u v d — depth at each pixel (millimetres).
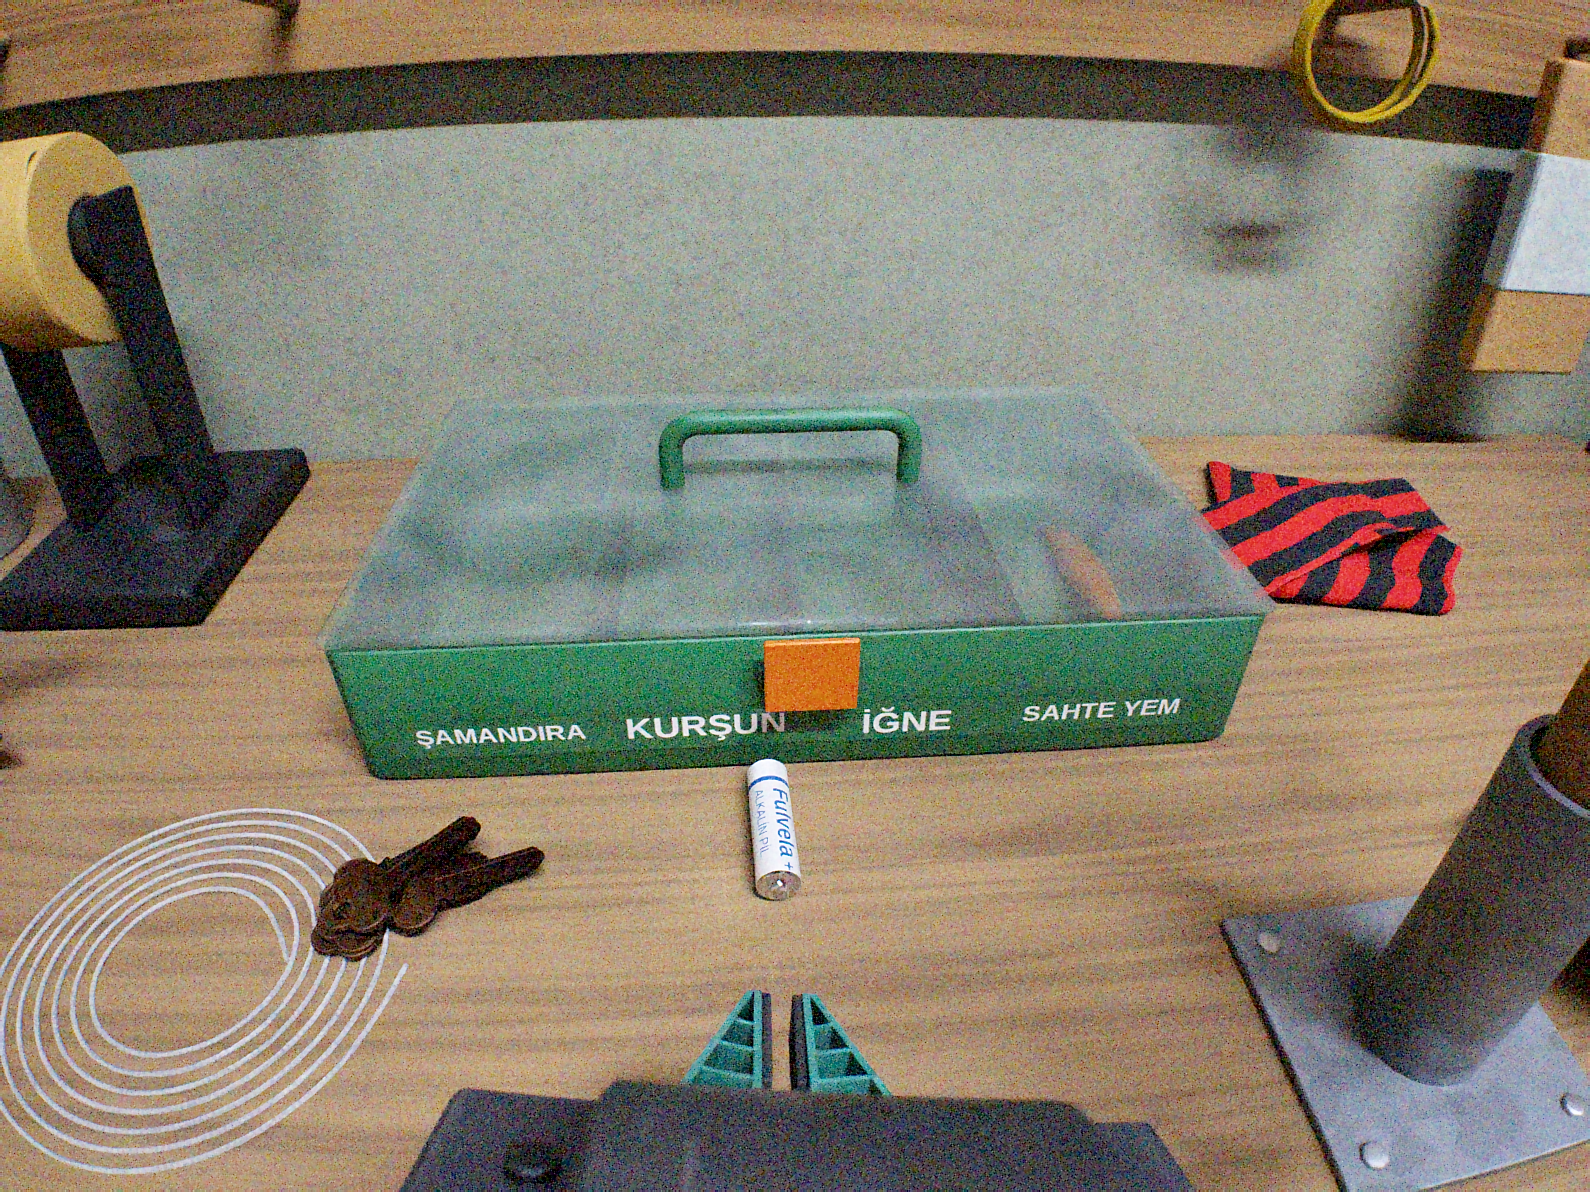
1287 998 257
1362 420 596
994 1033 256
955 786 335
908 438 376
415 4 410
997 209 506
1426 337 564
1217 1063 246
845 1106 77
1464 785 331
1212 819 321
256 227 481
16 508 470
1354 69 451
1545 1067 232
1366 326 558
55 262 353
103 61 406
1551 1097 224
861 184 494
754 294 524
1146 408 581
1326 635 410
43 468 547
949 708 331
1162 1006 261
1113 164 496
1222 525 447
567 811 324
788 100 468
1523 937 197
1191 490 524
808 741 335
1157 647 322
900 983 269
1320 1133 224
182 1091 233
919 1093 241
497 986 267
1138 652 323
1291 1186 216
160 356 410
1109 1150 71
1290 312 550
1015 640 316
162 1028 249
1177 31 439
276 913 285
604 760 334
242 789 329
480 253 500
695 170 485
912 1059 250
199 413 444
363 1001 259
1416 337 564
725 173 487
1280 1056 246
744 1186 65
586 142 473
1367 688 379
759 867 290
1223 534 441
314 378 532
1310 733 357
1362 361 572
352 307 511
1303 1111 232
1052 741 345
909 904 293
